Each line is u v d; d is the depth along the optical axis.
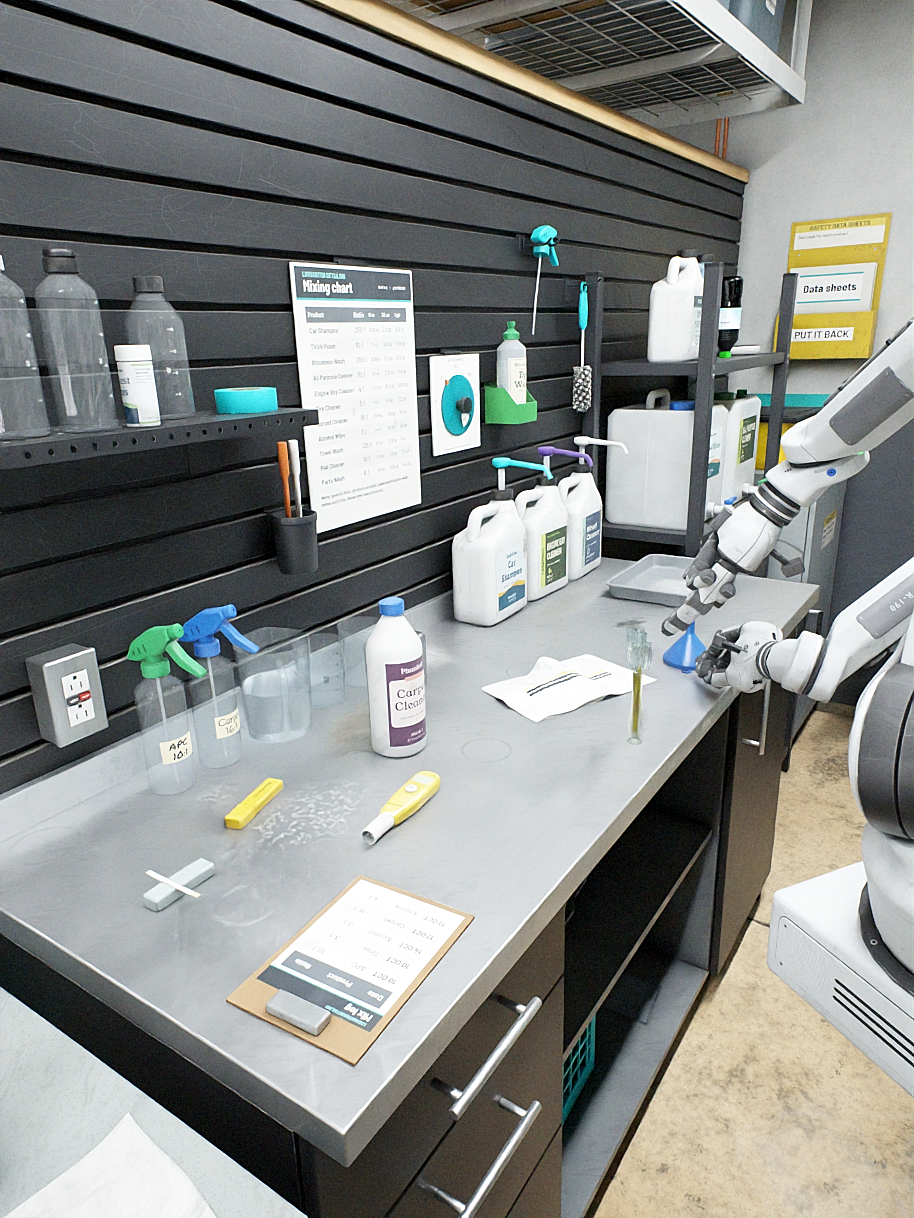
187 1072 0.773
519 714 1.340
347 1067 0.706
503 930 0.859
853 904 0.684
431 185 1.548
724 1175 1.548
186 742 1.127
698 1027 1.865
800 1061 1.777
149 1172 0.646
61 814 1.097
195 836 1.038
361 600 1.569
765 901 2.261
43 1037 0.774
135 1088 0.719
